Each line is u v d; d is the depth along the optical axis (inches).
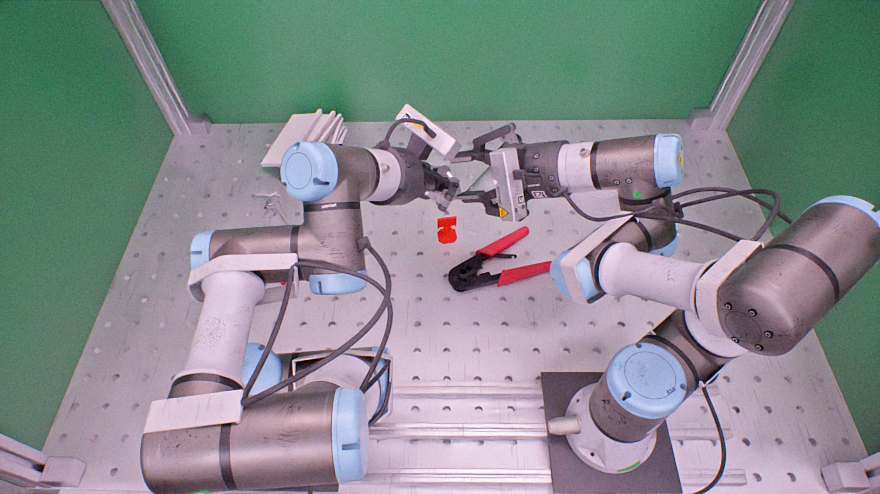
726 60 43.07
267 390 16.56
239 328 19.92
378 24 40.97
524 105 47.13
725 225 41.01
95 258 37.46
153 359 35.68
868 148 30.86
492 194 29.63
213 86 45.85
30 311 31.49
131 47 41.01
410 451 31.81
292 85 45.69
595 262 23.91
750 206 42.05
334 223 21.91
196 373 17.82
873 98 30.44
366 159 23.39
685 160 45.12
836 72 33.39
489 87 45.62
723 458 26.15
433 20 40.64
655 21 40.41
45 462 30.49
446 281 38.70
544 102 46.83
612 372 24.90
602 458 29.15
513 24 40.82
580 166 25.83
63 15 34.23
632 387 24.35
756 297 17.11
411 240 40.93
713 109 46.40
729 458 31.08
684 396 24.21
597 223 41.43
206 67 44.29
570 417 29.68
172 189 44.66
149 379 34.85
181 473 15.95
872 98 30.52
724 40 41.60
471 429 31.82
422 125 24.87
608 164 25.07
